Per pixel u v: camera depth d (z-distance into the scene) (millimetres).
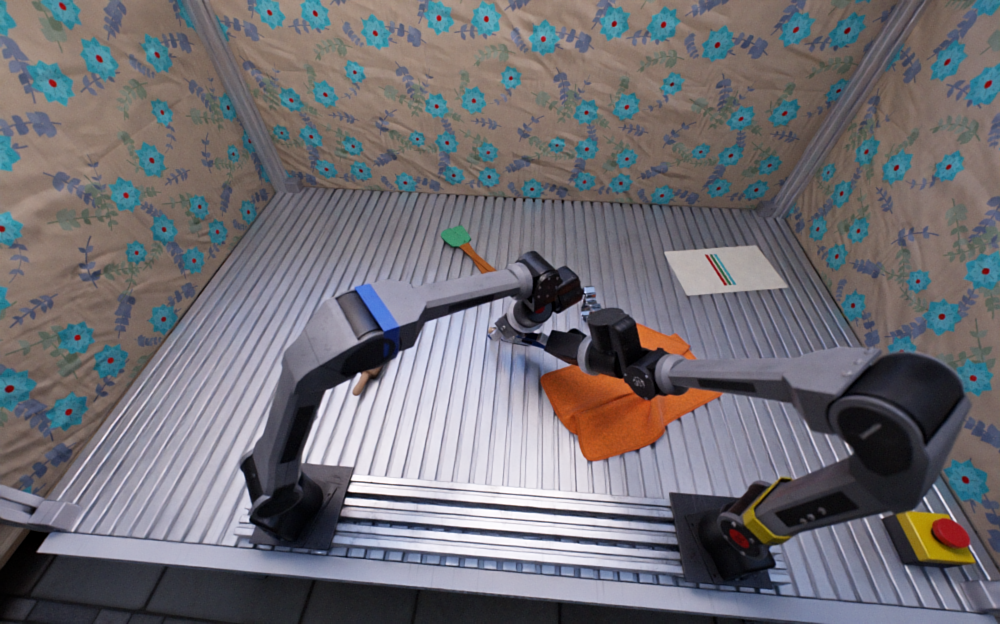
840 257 995
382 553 643
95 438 761
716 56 937
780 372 391
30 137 642
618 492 706
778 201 1200
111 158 769
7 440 637
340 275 1045
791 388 368
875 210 904
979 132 705
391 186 1277
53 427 700
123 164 793
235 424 781
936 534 605
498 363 890
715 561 601
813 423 358
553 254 1122
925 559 606
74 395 730
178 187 921
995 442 653
